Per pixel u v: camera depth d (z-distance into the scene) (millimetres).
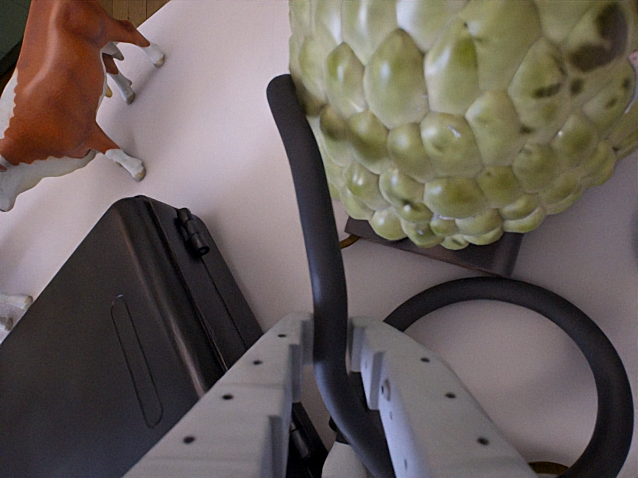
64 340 184
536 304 130
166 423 142
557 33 70
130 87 293
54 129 226
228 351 155
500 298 137
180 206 243
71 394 173
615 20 69
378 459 99
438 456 61
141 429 147
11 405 195
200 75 261
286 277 192
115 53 284
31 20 234
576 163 91
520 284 134
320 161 96
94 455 157
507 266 135
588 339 118
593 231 133
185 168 248
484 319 144
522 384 134
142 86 294
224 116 240
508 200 97
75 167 249
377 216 122
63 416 172
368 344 89
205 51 264
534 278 139
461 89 76
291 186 202
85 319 179
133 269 170
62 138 229
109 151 252
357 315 169
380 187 107
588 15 68
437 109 82
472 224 106
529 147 85
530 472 59
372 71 82
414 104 82
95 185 297
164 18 299
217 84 250
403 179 99
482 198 97
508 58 71
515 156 87
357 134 94
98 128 247
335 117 99
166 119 270
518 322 138
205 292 172
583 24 69
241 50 246
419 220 108
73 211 305
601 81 77
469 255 141
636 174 130
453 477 58
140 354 156
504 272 135
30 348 197
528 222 109
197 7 280
